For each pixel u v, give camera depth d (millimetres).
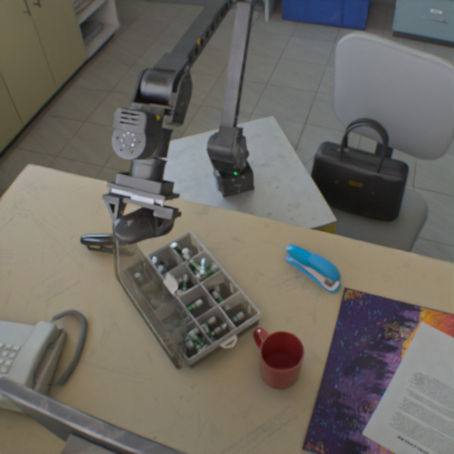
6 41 2223
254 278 1051
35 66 2487
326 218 1188
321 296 1010
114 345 966
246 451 814
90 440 507
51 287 1068
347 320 965
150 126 679
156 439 837
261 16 3316
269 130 1417
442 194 2123
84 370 933
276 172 1302
